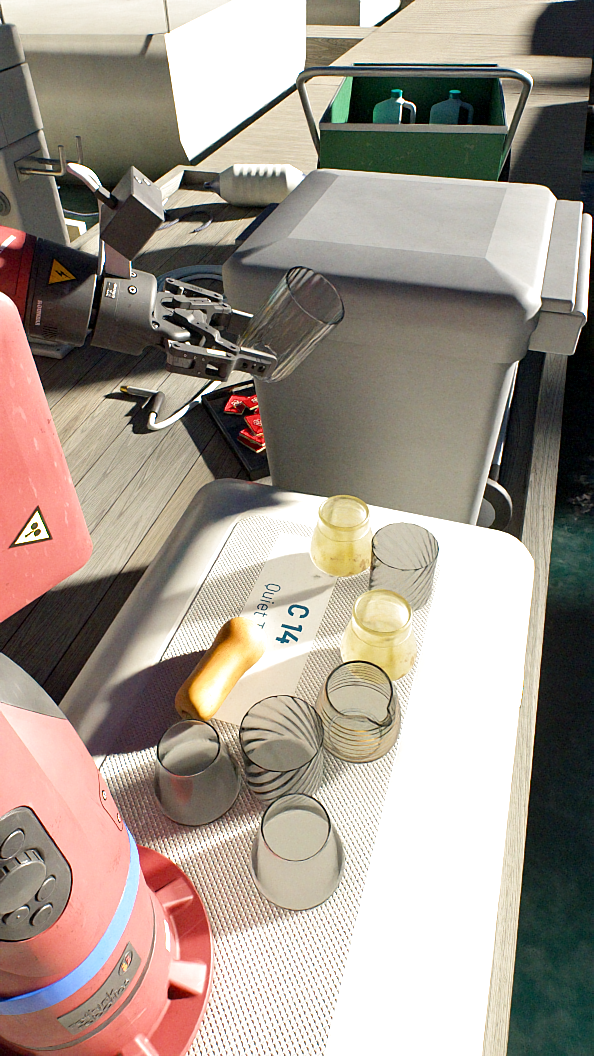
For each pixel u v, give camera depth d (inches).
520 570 38.26
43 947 15.84
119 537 73.43
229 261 41.24
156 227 21.91
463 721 30.14
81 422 88.97
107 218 22.07
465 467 45.81
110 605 66.67
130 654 32.92
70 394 93.81
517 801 48.98
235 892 24.92
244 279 40.52
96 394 93.63
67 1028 18.02
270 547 37.47
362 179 48.91
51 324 23.32
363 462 48.37
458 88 118.61
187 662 32.19
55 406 91.80
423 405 43.41
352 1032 21.93
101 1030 19.47
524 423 86.17
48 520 13.65
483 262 38.54
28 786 14.04
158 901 23.31
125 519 75.45
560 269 39.80
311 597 34.80
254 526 38.69
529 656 57.81
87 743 29.54
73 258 23.08
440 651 32.41
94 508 76.89
